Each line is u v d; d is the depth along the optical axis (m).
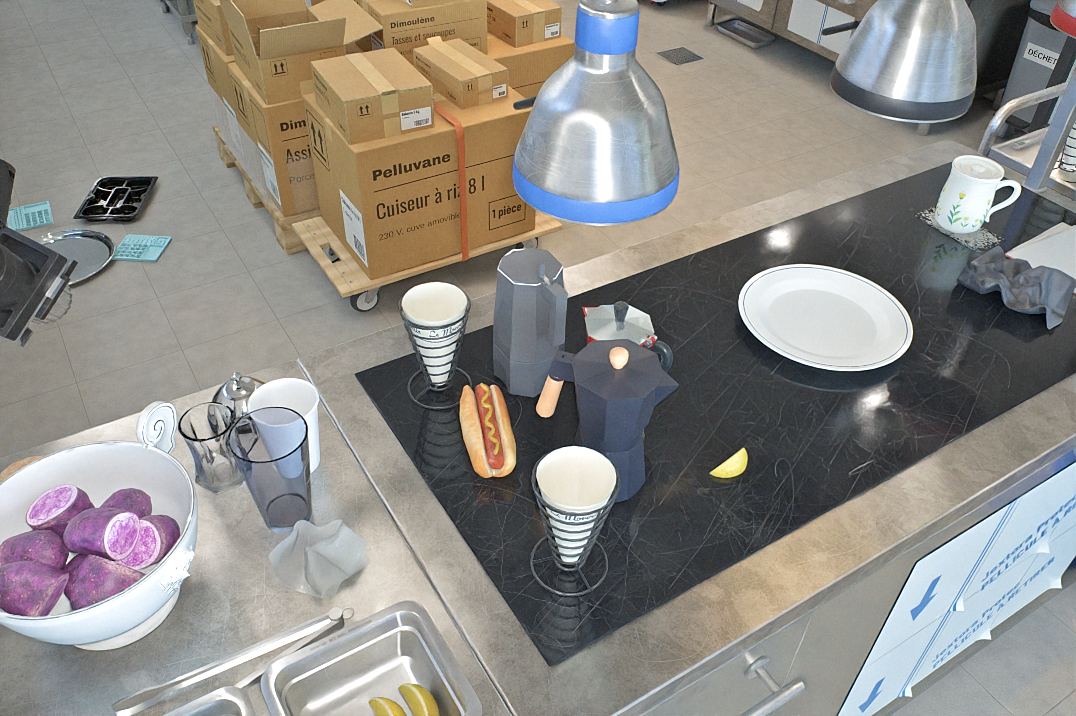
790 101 4.160
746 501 1.122
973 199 1.564
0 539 0.932
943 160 1.850
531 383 1.237
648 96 0.847
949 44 1.035
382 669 0.933
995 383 1.310
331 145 2.603
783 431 1.219
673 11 5.027
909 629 1.370
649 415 1.049
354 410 1.231
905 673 1.543
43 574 0.867
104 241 3.078
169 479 0.988
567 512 0.907
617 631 0.980
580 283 1.476
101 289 2.888
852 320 1.406
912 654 1.485
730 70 4.415
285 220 2.985
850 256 1.555
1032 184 1.761
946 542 1.200
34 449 1.157
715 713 1.086
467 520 1.084
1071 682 1.930
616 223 0.875
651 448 1.187
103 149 3.598
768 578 1.040
